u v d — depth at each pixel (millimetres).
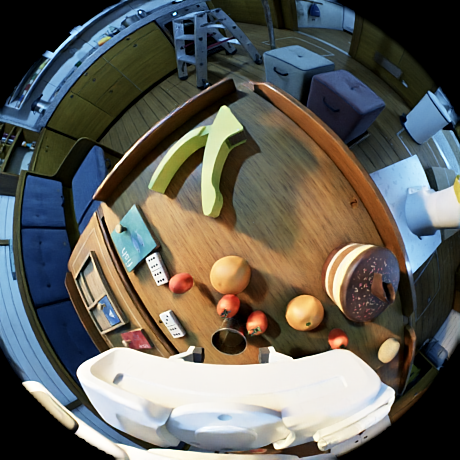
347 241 184
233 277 171
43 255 467
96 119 1063
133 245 253
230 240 224
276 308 206
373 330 160
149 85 1114
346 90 428
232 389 62
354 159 148
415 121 394
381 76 510
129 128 1233
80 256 327
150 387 56
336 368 62
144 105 1208
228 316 178
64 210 784
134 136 1201
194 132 204
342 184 186
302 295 181
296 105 166
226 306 179
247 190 219
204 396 56
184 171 243
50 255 513
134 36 399
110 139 1312
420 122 339
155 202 256
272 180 211
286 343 199
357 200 180
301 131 200
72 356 314
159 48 700
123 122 1274
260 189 215
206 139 218
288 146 205
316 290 193
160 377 67
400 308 145
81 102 735
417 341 451
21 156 435
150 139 235
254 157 217
